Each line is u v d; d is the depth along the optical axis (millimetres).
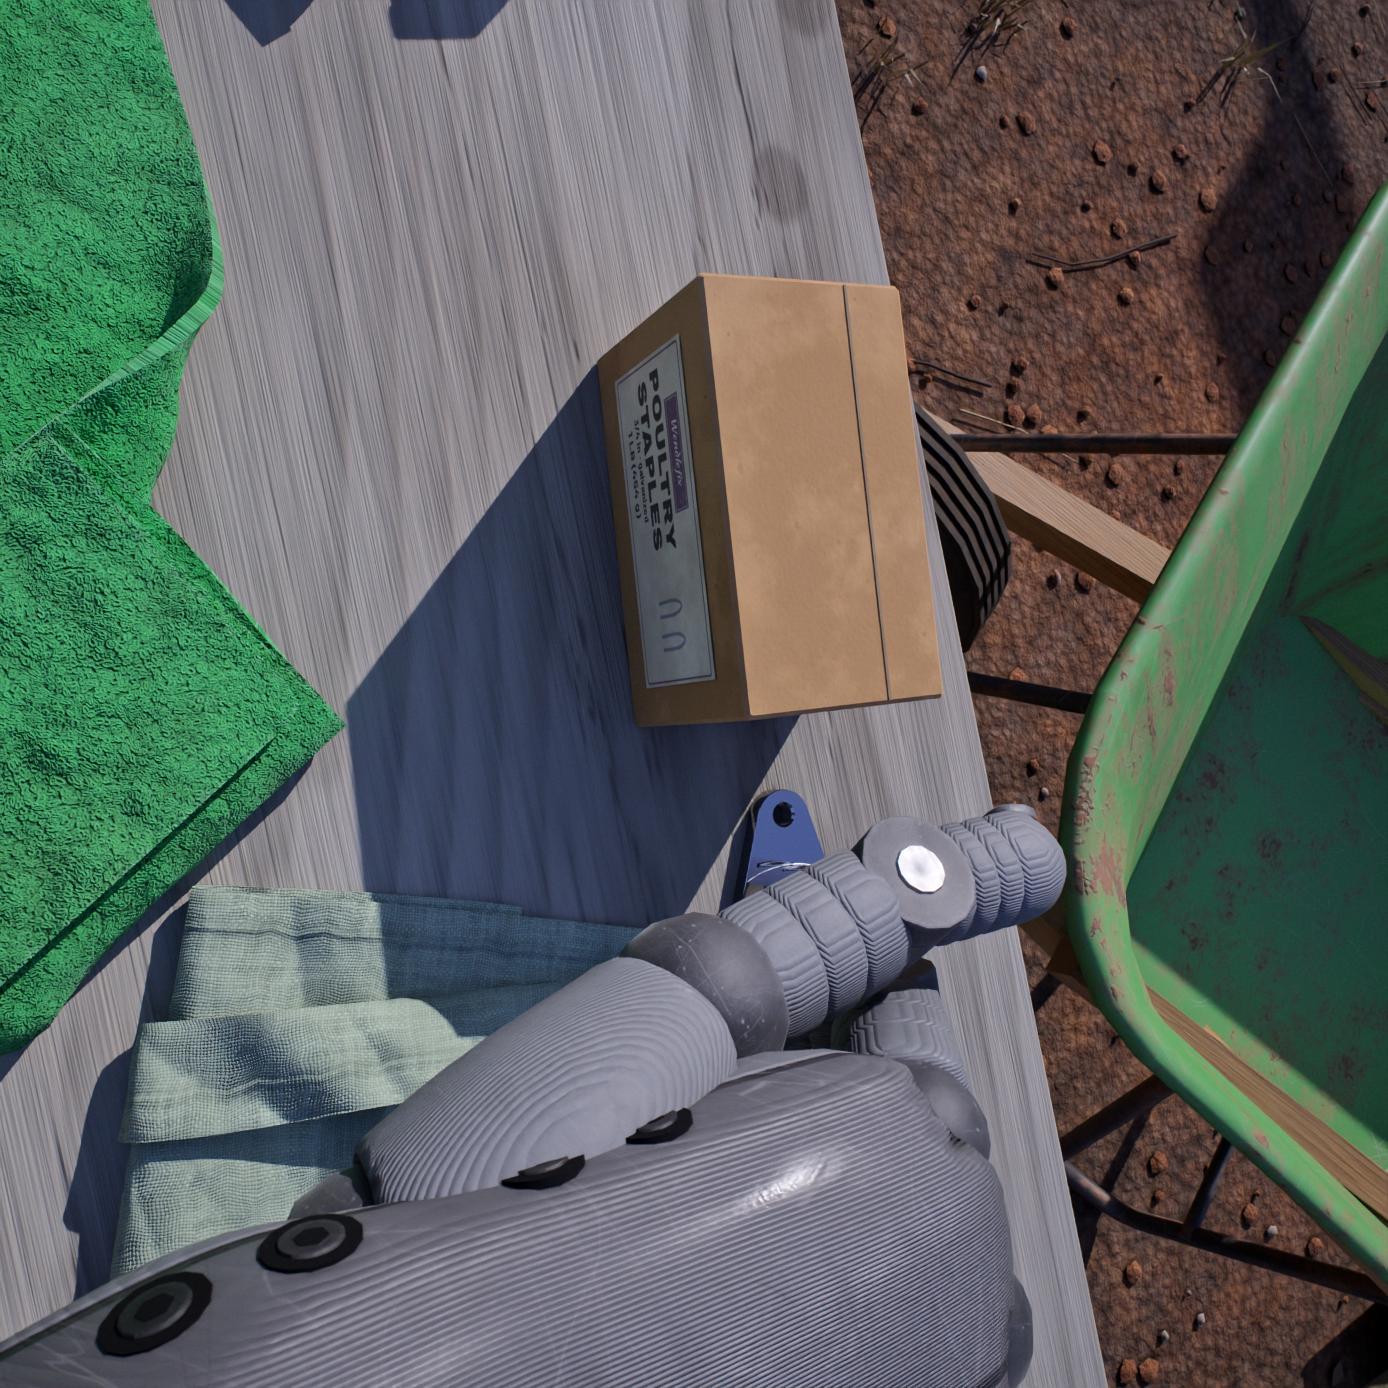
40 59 282
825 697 294
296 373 311
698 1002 129
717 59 374
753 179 377
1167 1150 1443
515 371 338
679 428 301
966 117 1411
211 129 306
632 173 358
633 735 346
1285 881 1035
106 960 283
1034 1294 396
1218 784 1007
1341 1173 971
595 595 344
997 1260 121
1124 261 1510
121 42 291
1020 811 173
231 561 301
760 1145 113
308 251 314
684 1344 99
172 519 295
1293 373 662
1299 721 1057
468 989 318
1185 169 1572
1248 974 1008
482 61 339
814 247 385
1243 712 1026
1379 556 1009
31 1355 89
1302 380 667
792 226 382
